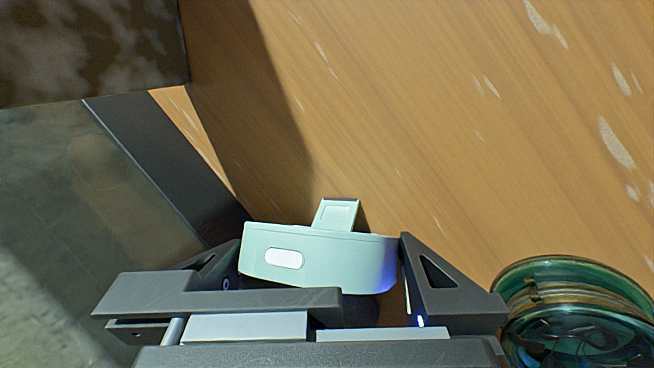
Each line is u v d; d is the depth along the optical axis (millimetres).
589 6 95
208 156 209
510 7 103
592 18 96
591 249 127
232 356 74
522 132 119
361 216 173
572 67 103
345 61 137
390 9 120
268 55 153
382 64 130
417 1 114
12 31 102
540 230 132
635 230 117
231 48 161
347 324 193
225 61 166
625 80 99
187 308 86
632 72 97
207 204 194
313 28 137
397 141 143
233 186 212
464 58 116
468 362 68
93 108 170
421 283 113
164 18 156
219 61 168
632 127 103
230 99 177
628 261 123
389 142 145
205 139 203
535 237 135
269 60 154
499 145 124
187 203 184
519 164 124
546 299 118
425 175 145
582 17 97
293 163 178
